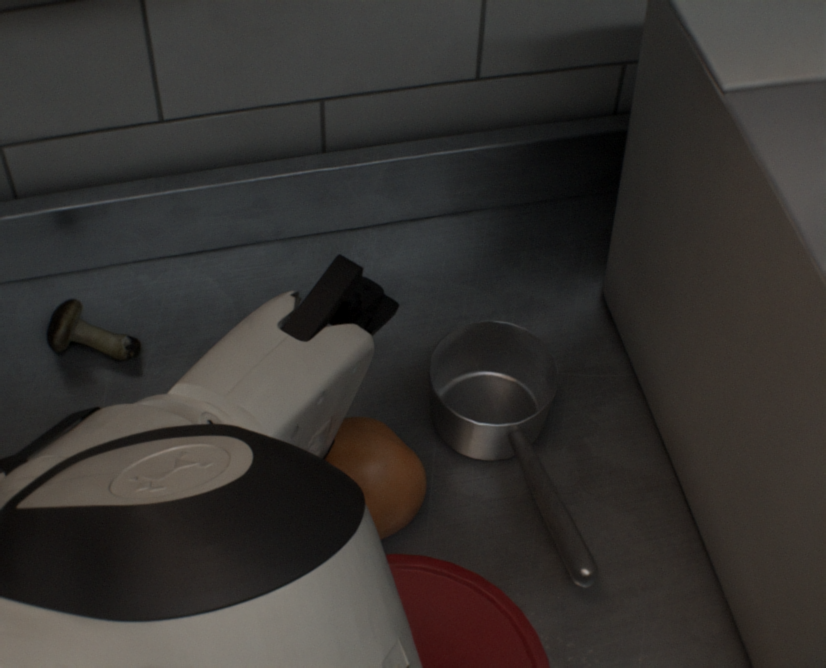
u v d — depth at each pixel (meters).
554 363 0.718
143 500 0.312
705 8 0.589
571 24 0.763
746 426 0.605
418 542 0.699
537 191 0.850
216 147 0.780
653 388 0.737
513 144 0.808
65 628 0.302
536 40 0.768
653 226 0.684
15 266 0.792
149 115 0.746
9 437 0.731
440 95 0.788
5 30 0.671
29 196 0.775
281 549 0.301
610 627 0.670
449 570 0.567
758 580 0.623
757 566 0.622
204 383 0.467
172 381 0.760
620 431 0.748
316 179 0.793
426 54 0.758
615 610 0.677
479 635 0.550
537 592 0.682
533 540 0.702
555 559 0.695
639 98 0.666
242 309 0.795
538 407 0.752
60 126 0.736
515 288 0.812
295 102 0.765
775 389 0.562
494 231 0.841
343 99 0.772
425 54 0.757
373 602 0.320
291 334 0.515
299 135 0.788
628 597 0.682
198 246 0.818
